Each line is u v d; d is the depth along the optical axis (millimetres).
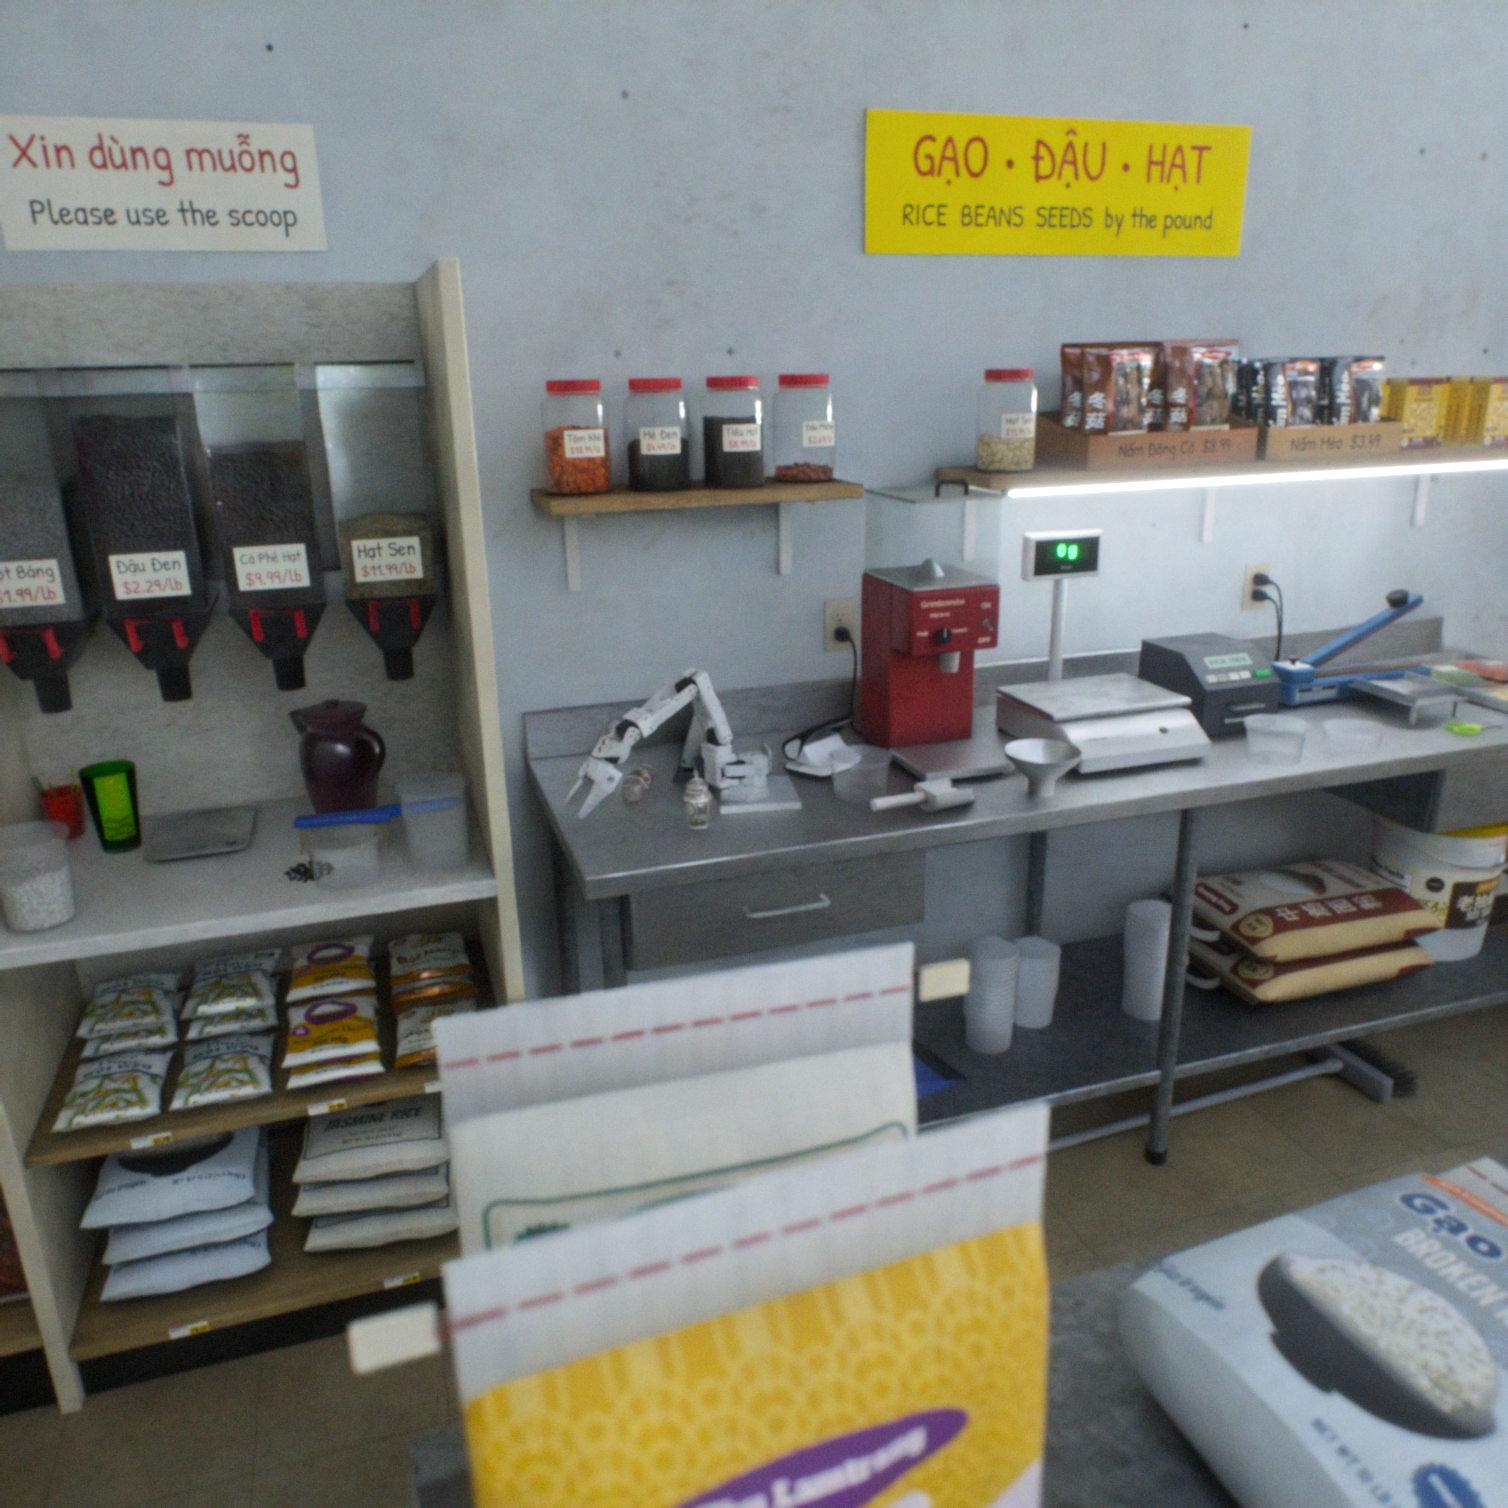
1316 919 2702
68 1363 1981
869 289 2421
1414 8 2612
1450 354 2916
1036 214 2477
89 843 2136
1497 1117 2698
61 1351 1971
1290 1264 901
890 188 2368
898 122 2335
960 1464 551
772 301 2368
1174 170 2543
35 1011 2033
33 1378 2002
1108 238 2543
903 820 2111
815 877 2061
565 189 2190
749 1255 525
